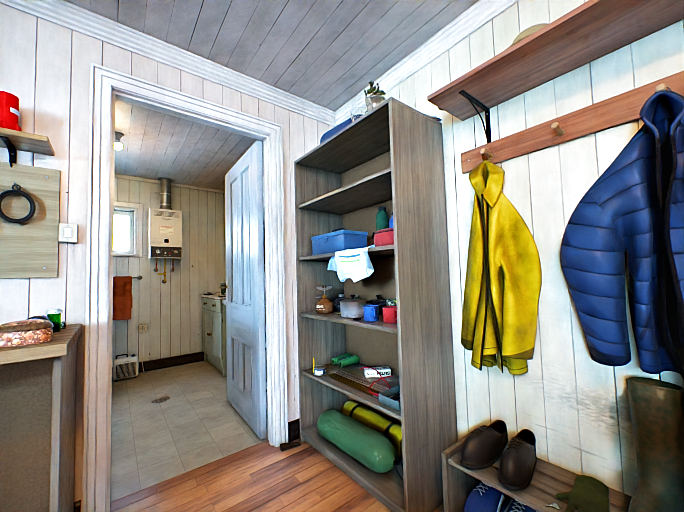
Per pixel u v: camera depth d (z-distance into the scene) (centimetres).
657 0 80.5
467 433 138.7
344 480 146.2
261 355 186.7
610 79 99.9
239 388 219.0
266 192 188.1
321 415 171.9
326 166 197.9
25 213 116.7
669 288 87.4
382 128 148.8
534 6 118.3
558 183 111.3
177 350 356.2
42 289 119.7
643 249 82.8
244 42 150.8
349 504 130.7
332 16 137.2
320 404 191.4
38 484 113.9
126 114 212.2
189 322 366.3
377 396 139.2
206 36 146.4
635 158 84.7
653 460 80.6
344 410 185.8
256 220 192.5
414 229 129.3
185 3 128.6
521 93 120.9
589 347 96.9
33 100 121.4
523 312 115.3
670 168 80.8
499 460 112.0
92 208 129.9
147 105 150.7
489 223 120.1
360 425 155.4
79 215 128.2
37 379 115.4
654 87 90.3
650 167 85.8
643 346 86.4
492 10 129.5
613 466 98.3
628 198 83.5
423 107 160.4
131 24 138.2
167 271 354.8
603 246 87.9
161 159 292.2
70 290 124.9
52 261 120.7
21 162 118.2
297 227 188.7
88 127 131.9
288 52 158.3
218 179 355.3
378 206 183.2
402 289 121.7
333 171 207.7
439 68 152.7
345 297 208.2
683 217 79.1
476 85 114.9
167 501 135.7
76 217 127.5
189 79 159.8
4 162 114.0
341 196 164.3
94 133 131.9
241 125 176.3
